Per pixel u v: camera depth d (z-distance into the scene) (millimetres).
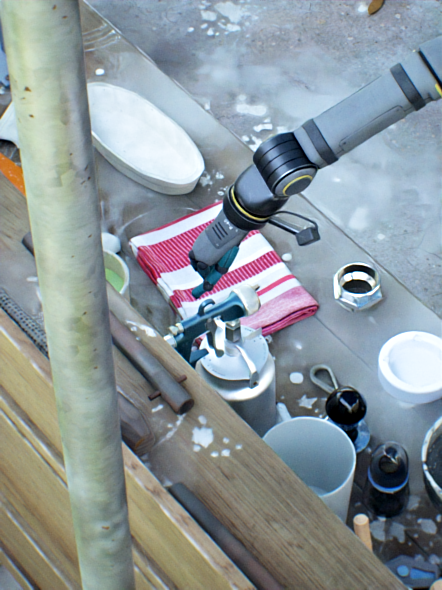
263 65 3806
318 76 3784
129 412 1596
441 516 2009
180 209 2345
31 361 1535
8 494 1840
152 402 1652
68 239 981
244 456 1610
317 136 2009
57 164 934
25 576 1947
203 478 1592
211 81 3768
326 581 1519
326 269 2273
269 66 3804
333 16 3924
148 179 2336
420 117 3697
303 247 2085
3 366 1612
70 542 1725
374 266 2278
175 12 3928
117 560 1253
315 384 2138
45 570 1871
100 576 1263
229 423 1636
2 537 1963
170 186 2326
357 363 2165
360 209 3507
